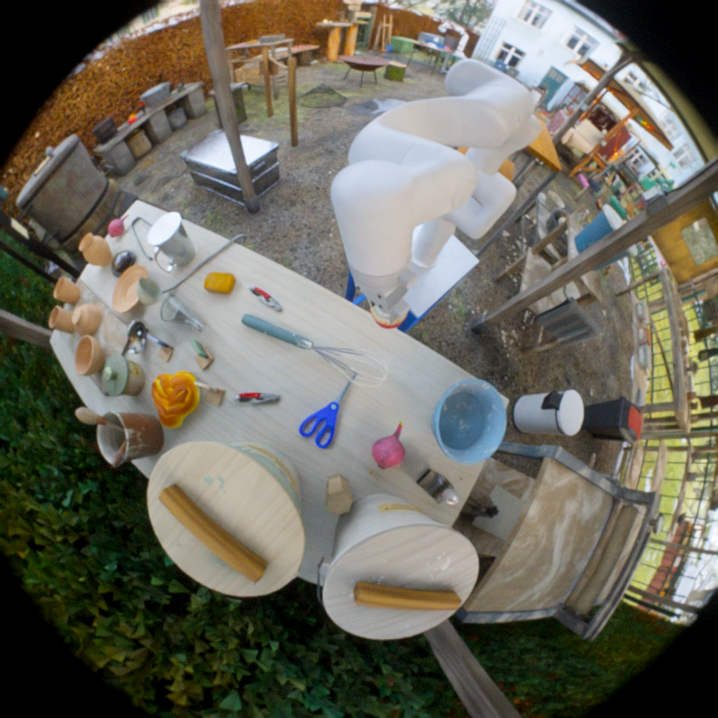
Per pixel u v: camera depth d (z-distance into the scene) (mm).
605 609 274
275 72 1157
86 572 135
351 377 579
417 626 263
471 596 476
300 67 2206
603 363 1750
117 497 429
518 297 1056
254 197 1310
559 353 1638
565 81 2841
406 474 557
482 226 514
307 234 1468
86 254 395
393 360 603
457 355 1469
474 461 501
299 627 437
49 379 487
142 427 394
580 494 569
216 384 524
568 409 1052
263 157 1183
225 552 224
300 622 498
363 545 288
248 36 1172
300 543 275
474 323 1482
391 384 591
